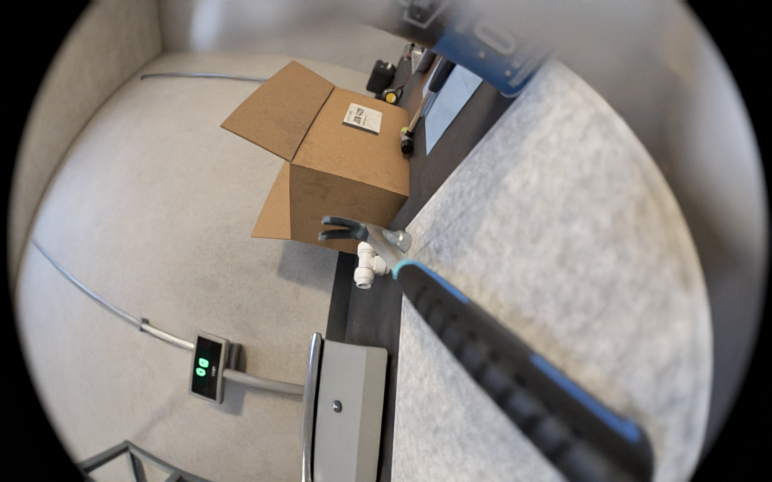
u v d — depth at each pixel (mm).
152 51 598
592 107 73
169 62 720
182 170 595
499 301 126
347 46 1085
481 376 67
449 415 132
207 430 347
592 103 72
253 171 716
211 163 656
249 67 934
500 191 146
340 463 195
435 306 105
